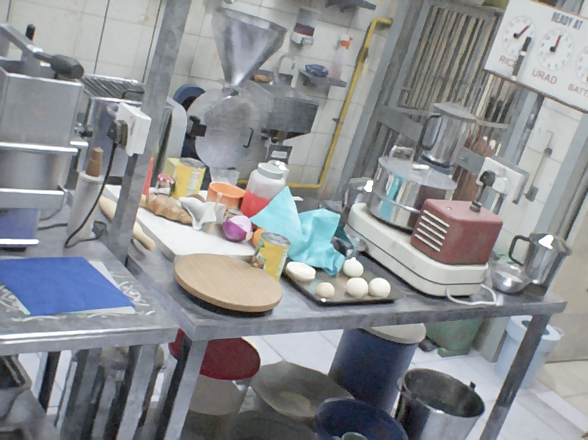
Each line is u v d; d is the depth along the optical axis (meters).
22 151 1.527
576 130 3.824
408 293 2.220
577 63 2.527
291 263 2.136
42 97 1.517
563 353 4.404
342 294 2.110
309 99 4.418
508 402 2.711
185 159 2.325
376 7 4.698
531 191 4.011
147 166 1.886
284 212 2.196
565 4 3.881
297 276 2.098
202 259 1.961
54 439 2.048
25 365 2.941
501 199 2.746
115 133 1.807
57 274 1.745
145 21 3.924
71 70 1.404
